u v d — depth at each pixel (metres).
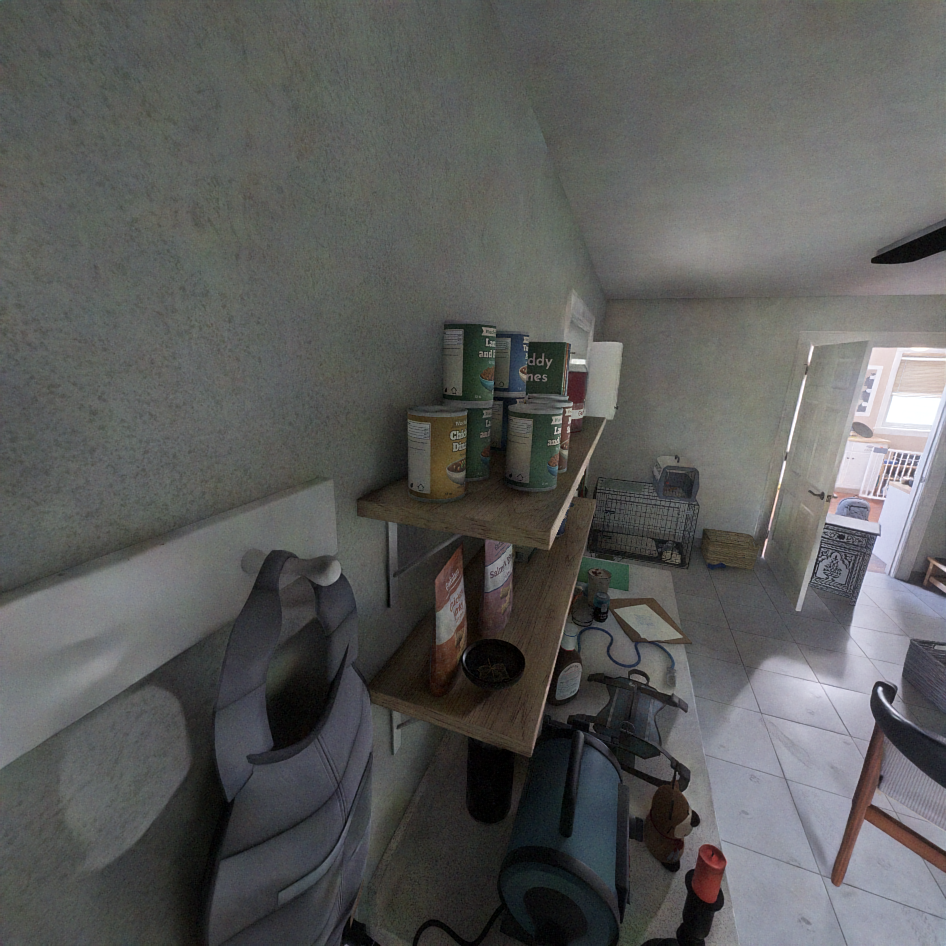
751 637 2.963
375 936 0.720
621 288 3.524
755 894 1.519
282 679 0.448
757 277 2.921
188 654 0.341
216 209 0.318
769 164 1.293
